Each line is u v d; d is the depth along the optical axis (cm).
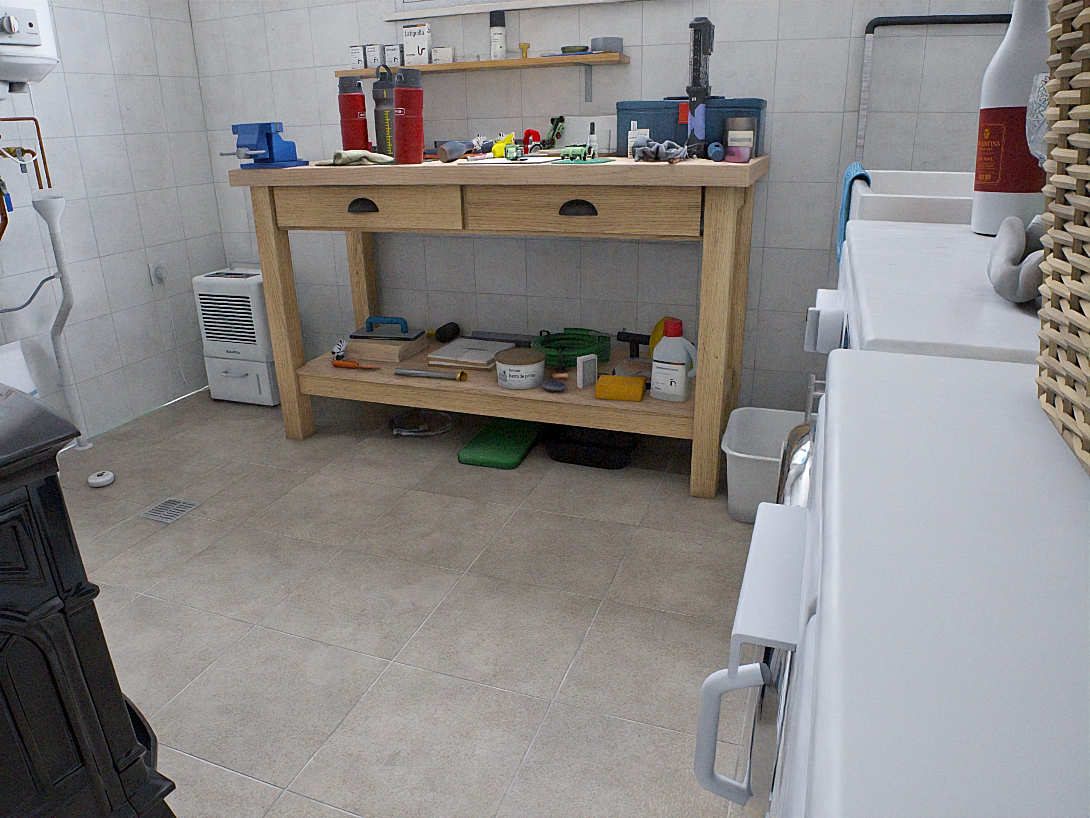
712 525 190.7
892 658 17.2
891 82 203.5
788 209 224.9
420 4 242.7
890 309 49.2
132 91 254.8
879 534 22.4
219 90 280.5
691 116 193.8
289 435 250.5
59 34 226.2
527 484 215.2
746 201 218.4
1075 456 27.2
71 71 232.0
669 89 225.0
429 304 280.4
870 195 95.6
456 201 201.3
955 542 21.9
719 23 213.7
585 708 131.5
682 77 222.5
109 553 183.2
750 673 64.1
